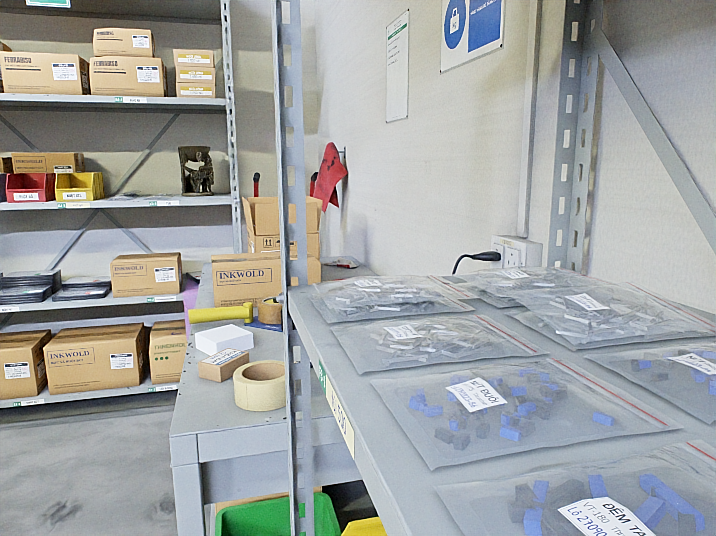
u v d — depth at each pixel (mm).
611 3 726
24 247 2745
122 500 1870
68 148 2706
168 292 2497
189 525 806
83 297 2406
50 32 2586
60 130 2681
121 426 2397
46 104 2525
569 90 756
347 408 353
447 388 358
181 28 2729
